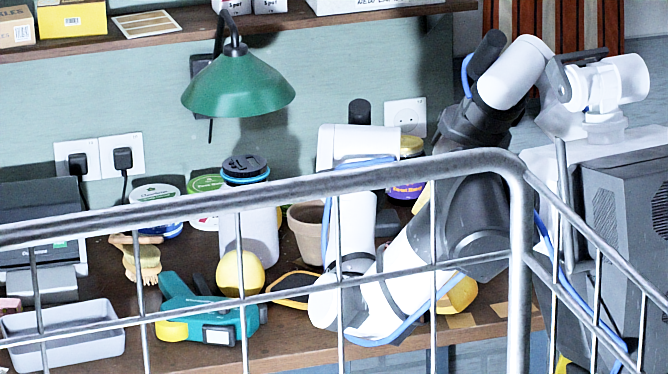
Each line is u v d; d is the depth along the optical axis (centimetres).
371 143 248.6
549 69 228.5
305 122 326.6
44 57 292.4
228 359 273.1
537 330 284.3
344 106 327.3
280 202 150.9
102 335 280.3
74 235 145.6
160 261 305.3
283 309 287.9
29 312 280.7
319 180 151.6
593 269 219.8
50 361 270.3
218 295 293.0
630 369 141.6
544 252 222.9
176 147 321.9
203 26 300.0
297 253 306.8
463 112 269.6
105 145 317.1
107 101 314.6
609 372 225.7
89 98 313.5
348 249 242.4
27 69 308.1
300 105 324.9
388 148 248.5
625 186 208.4
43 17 294.7
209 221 315.0
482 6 328.6
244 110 279.7
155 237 300.5
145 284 294.7
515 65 257.7
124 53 311.6
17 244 144.2
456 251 215.1
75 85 311.7
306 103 325.0
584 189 218.1
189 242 312.0
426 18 324.1
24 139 313.4
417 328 280.7
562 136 259.9
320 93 324.9
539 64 260.3
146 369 154.2
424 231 222.3
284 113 324.7
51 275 294.7
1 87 308.2
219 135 323.1
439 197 220.8
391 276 158.4
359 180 152.5
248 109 279.8
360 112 252.0
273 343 277.4
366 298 230.9
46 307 290.4
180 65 315.4
